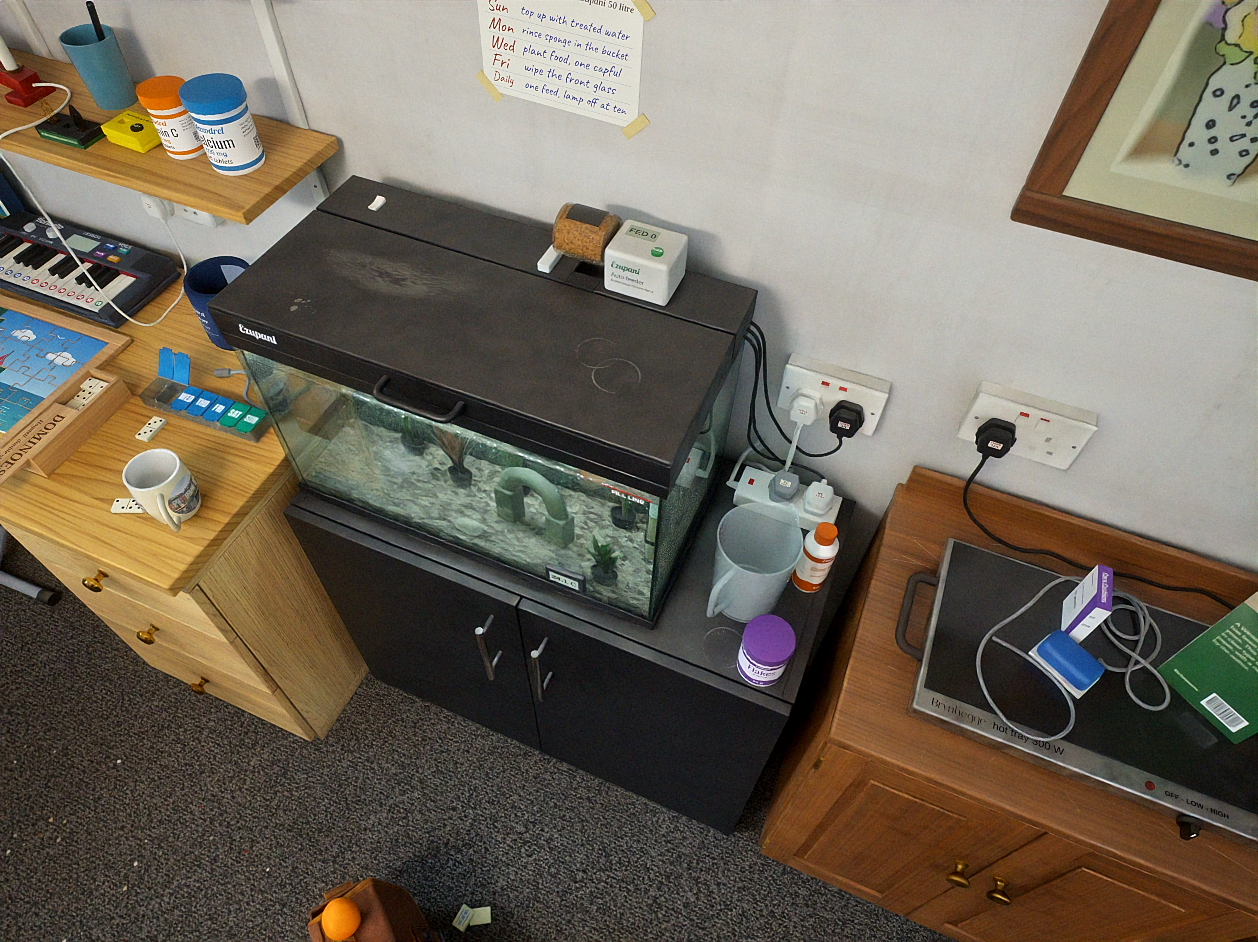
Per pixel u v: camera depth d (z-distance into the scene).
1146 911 1.006
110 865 1.602
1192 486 1.050
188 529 1.216
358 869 1.609
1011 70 0.781
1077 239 0.875
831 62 0.841
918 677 1.000
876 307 1.040
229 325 0.991
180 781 1.703
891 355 1.086
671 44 0.893
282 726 1.719
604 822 1.675
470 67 1.016
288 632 1.496
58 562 1.404
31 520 1.218
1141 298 0.894
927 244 0.948
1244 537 1.077
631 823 1.675
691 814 1.583
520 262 1.040
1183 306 0.882
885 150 0.886
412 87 1.074
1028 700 0.980
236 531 1.264
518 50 0.971
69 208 1.622
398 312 0.976
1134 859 0.911
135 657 1.870
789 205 0.981
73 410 1.295
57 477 1.268
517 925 1.556
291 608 1.479
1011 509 1.160
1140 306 0.901
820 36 0.826
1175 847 0.918
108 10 1.187
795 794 1.212
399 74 1.066
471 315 0.976
